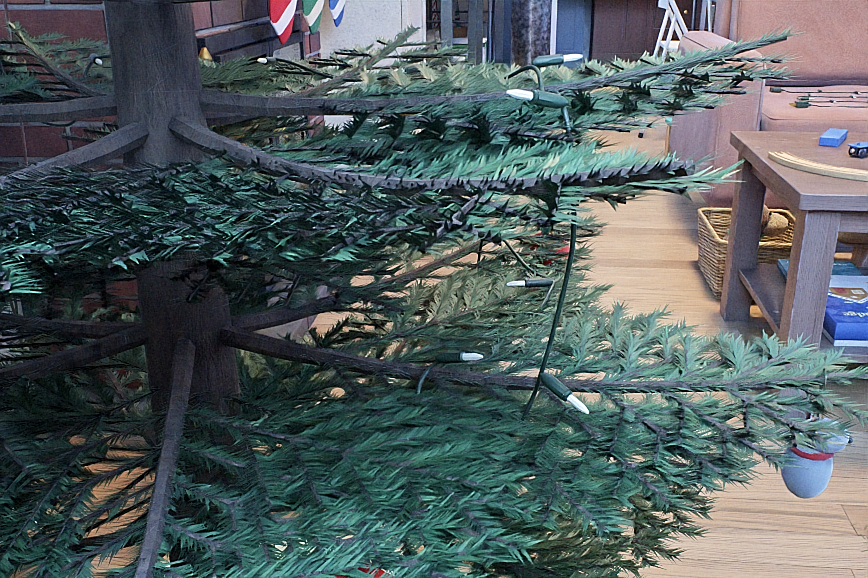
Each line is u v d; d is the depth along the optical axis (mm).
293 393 805
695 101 581
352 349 704
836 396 1769
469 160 507
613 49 7129
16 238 377
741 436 547
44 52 936
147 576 432
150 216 399
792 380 579
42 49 977
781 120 2470
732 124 2491
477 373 657
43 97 756
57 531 480
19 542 464
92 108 645
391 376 663
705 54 664
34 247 369
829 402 559
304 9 2266
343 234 328
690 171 292
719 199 2577
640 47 7101
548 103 514
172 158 641
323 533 471
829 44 2898
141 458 554
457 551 455
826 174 1615
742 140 1940
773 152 1817
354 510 494
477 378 653
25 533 473
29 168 531
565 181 334
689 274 2464
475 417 602
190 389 703
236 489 576
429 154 522
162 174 494
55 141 1541
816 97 2725
